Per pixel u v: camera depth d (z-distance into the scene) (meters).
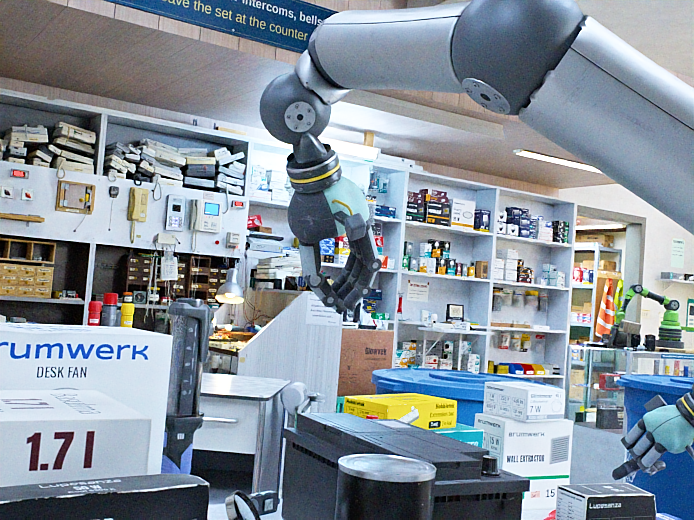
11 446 0.717
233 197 5.244
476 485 0.922
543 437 1.507
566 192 7.354
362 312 5.490
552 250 7.211
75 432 0.747
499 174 6.777
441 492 0.900
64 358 0.972
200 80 4.440
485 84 0.580
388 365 5.320
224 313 5.185
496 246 6.860
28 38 3.907
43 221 4.461
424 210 6.212
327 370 4.808
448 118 4.711
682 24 4.781
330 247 5.720
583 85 0.561
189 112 5.277
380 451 0.970
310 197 0.880
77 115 4.889
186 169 5.105
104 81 4.632
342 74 0.788
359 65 0.750
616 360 9.965
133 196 4.843
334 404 4.836
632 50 0.575
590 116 0.567
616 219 7.747
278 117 0.829
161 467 1.149
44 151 4.612
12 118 4.723
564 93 0.565
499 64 0.566
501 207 6.891
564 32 0.560
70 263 4.905
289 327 4.665
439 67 0.638
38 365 0.954
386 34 0.703
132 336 1.023
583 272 9.993
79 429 0.749
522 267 6.746
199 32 3.713
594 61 0.560
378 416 1.227
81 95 4.948
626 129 0.564
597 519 1.042
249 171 5.307
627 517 1.063
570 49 0.559
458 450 0.987
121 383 1.014
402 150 6.029
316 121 0.836
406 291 6.328
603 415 4.819
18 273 4.605
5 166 4.480
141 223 4.905
